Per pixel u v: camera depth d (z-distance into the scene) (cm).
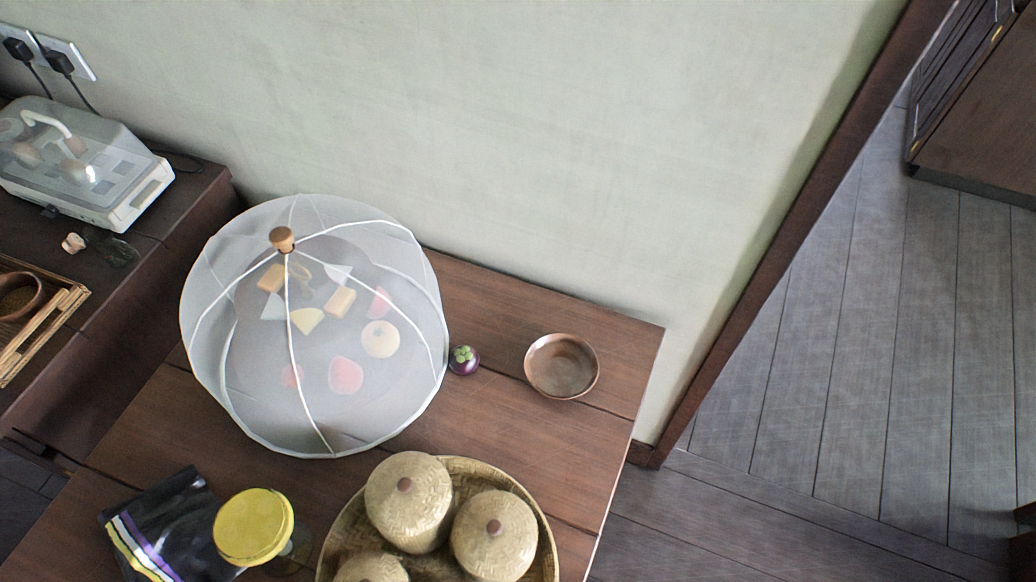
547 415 108.7
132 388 128.4
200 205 126.7
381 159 113.4
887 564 166.3
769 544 168.6
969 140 220.0
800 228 88.8
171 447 104.7
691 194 92.6
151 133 135.9
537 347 113.7
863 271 217.2
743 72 74.4
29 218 122.5
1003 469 180.5
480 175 106.8
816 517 172.5
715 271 104.1
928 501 175.3
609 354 115.2
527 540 85.4
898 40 64.3
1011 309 209.7
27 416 107.4
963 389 193.8
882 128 255.7
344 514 95.6
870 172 242.4
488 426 107.4
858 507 174.1
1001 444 184.5
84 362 115.0
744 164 84.9
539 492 101.6
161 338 131.6
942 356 199.9
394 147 109.3
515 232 115.9
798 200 85.0
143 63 116.9
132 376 127.3
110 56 119.0
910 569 165.7
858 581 163.9
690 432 185.0
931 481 178.3
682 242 101.5
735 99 77.6
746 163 84.6
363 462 103.8
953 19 236.4
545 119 91.5
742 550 167.6
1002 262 220.1
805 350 200.3
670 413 150.1
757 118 78.6
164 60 113.8
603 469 103.8
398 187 118.2
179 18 103.4
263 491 86.1
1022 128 210.2
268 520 84.1
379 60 94.4
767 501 174.6
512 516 86.6
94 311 111.5
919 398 192.0
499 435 106.6
